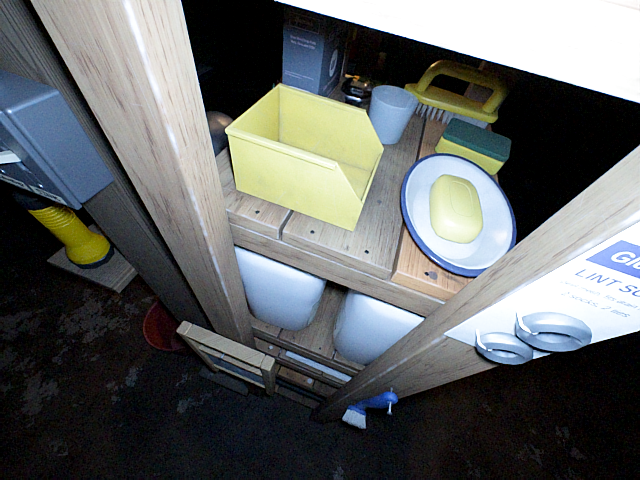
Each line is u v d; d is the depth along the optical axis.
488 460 1.255
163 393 1.232
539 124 3.674
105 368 1.259
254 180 0.274
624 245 0.114
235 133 0.234
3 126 0.201
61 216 0.445
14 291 1.408
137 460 1.084
